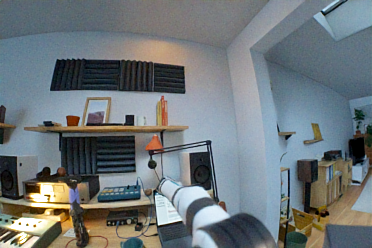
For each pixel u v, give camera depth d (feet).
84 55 3.242
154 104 3.683
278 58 5.274
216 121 4.198
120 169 3.105
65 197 1.918
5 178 1.628
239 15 3.197
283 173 4.895
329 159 4.820
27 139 2.538
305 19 2.228
